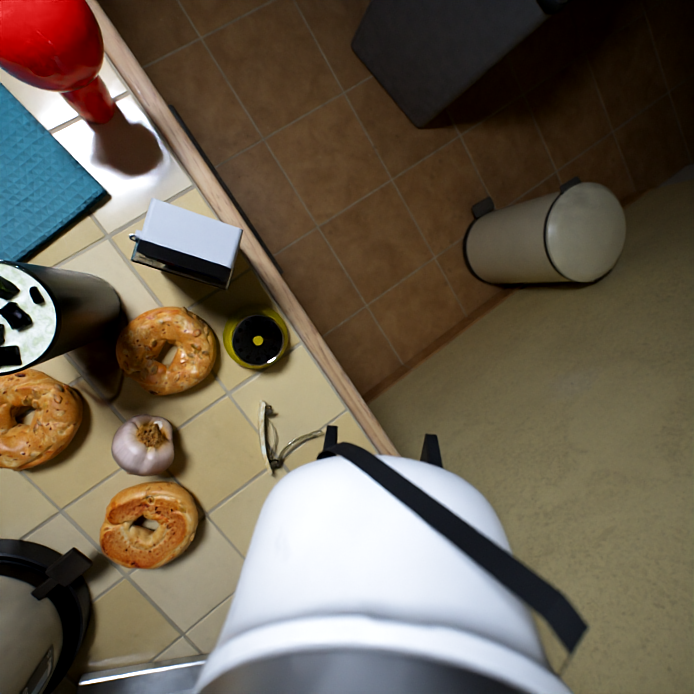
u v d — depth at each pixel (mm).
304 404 450
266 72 1244
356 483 102
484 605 80
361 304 1415
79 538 400
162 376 382
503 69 1468
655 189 1598
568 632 66
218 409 424
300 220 1324
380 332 1446
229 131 1233
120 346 366
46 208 354
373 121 1355
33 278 235
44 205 353
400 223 1422
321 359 449
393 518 93
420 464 112
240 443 435
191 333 378
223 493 435
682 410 678
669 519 548
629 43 1607
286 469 453
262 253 419
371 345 1442
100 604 413
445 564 85
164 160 384
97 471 398
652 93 1667
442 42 1043
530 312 1288
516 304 1399
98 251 377
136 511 386
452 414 1044
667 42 1657
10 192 346
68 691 414
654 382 761
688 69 1702
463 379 1165
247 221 605
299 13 1253
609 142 1636
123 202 378
